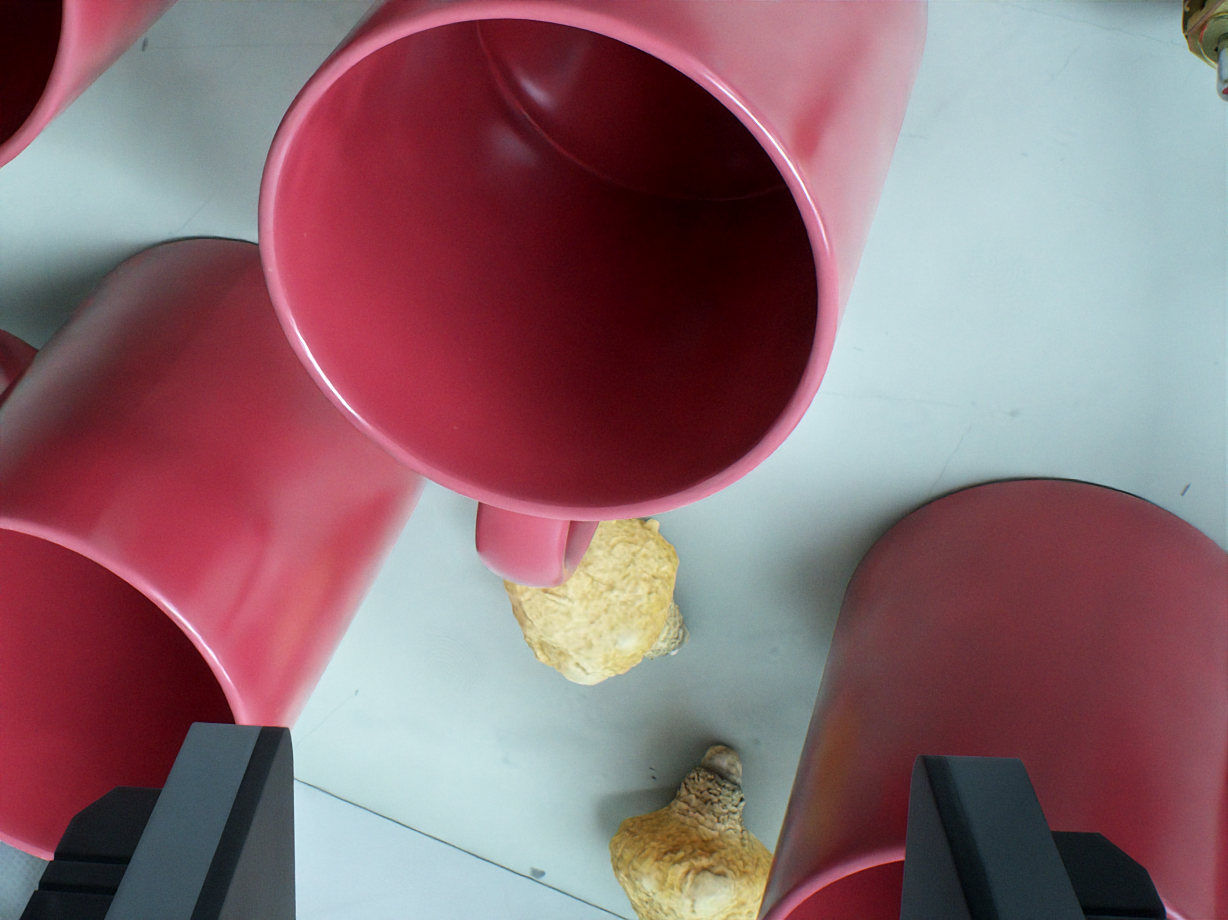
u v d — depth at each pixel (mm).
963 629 355
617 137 380
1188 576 365
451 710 472
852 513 406
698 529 421
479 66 379
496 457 319
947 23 349
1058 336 370
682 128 374
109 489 361
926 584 373
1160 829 315
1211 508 376
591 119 380
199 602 353
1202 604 361
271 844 146
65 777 410
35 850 396
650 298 355
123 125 425
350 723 486
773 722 439
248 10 400
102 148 429
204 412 382
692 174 378
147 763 413
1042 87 349
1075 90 347
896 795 328
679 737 451
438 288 342
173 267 421
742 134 370
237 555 365
